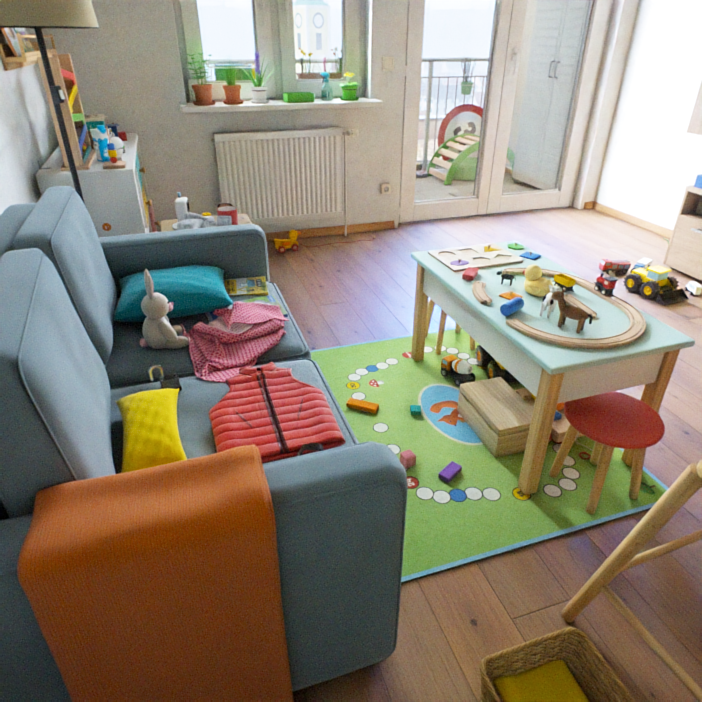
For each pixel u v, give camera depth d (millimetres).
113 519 789
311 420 1261
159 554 772
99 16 2864
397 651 1247
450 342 2497
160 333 1559
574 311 1551
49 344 926
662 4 3604
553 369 1404
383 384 2193
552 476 1727
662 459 1819
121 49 2962
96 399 1129
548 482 1714
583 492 1677
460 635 1281
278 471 903
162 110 3164
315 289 3028
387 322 2682
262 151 3361
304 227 3782
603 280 1772
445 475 1712
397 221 3988
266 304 1807
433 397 2115
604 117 4125
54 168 2301
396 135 3678
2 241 1389
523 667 1160
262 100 3243
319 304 2859
